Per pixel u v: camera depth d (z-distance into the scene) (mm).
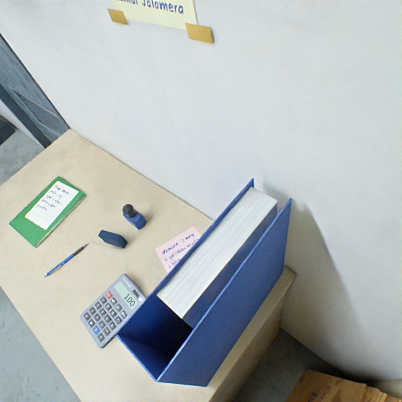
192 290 385
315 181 390
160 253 766
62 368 663
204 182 646
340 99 277
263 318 632
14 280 815
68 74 716
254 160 450
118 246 798
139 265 760
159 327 457
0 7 689
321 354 1139
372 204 351
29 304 766
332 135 314
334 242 471
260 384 1191
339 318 712
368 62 236
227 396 915
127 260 775
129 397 605
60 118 1105
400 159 281
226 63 340
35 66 849
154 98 516
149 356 403
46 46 676
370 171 316
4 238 905
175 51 384
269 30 273
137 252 782
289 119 339
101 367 647
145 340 441
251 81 335
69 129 1131
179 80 426
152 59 432
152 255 768
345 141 309
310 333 1010
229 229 422
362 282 506
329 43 245
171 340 529
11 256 862
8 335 1529
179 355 344
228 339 535
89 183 955
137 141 740
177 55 388
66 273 793
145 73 474
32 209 926
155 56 422
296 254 603
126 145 826
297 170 398
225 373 592
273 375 1198
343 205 388
